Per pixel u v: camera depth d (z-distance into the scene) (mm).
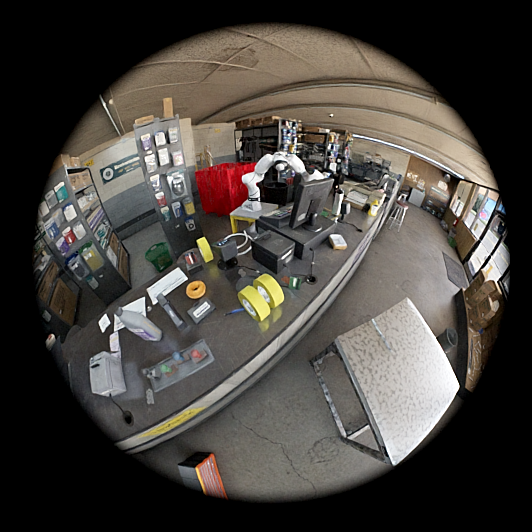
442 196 4298
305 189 666
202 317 586
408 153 4601
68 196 591
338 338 724
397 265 2253
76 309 1300
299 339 1358
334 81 898
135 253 2500
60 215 552
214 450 601
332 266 835
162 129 1128
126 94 472
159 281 736
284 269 818
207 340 529
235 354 497
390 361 577
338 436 693
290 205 1109
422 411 293
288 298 685
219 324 585
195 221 2264
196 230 2363
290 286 713
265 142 3069
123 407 238
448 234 3324
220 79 963
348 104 1627
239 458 571
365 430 674
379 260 2349
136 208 2900
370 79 634
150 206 3187
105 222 1617
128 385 318
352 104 1585
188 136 2843
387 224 3445
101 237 1463
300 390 1076
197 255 903
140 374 371
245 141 3678
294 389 1086
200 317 585
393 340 654
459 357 781
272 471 477
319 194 801
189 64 489
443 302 1553
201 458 451
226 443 675
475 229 1811
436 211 4971
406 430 254
